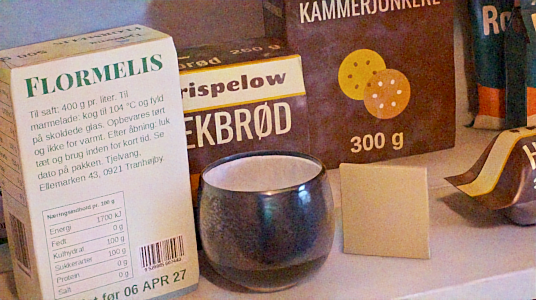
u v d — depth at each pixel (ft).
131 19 3.162
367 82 3.112
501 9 3.285
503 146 2.672
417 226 2.562
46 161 2.268
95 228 2.353
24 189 2.270
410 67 3.135
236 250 2.383
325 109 3.100
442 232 2.711
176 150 2.405
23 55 2.287
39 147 2.255
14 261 2.444
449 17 3.127
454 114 3.214
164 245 2.442
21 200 2.302
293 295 2.461
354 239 2.623
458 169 3.089
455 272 2.507
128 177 2.362
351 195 2.590
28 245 2.330
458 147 3.251
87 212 2.335
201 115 2.623
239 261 2.391
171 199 2.424
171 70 2.357
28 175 2.257
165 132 2.382
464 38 3.488
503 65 3.310
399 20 3.089
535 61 3.043
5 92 2.233
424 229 2.558
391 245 2.597
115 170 2.343
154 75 2.340
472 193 2.662
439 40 3.138
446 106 3.199
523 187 2.599
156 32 2.399
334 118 3.114
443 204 2.870
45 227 2.301
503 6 3.284
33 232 2.293
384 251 2.606
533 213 2.634
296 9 3.002
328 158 3.144
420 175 2.521
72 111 2.269
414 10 3.093
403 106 3.161
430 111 3.189
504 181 2.636
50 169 2.276
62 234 2.321
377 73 3.112
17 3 3.057
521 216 2.647
